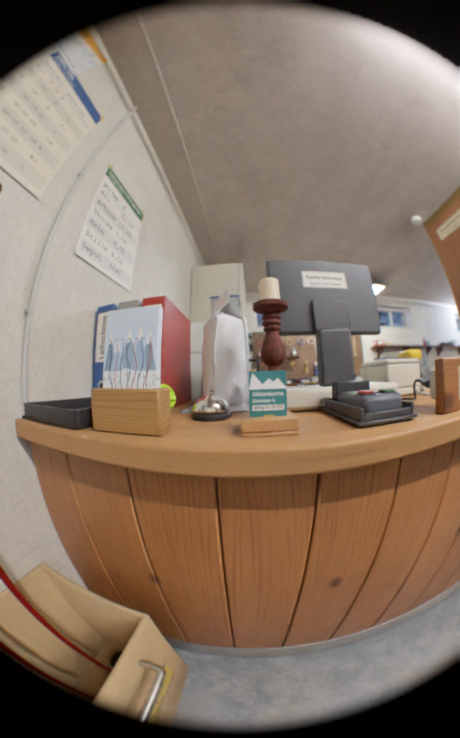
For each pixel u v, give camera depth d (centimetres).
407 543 21.8
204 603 23.9
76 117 18.3
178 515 26.0
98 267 54.5
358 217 129.1
